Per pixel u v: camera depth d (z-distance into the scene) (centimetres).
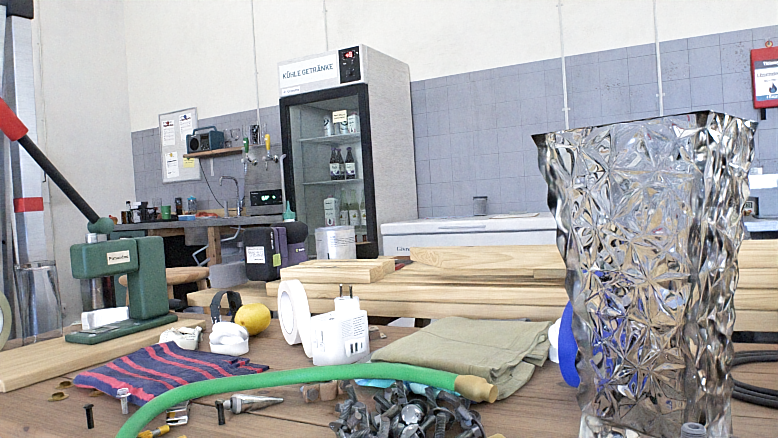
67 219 422.7
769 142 261.7
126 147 474.1
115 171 463.4
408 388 56.5
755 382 52.3
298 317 76.2
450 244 270.6
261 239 117.0
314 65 306.3
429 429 47.7
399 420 46.8
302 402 56.3
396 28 352.3
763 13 258.7
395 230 283.8
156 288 91.1
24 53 105.6
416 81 348.2
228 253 397.1
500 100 323.9
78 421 53.6
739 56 265.1
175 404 52.1
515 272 100.6
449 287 89.7
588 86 300.3
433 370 49.9
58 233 415.6
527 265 85.4
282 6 393.2
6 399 61.1
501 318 84.9
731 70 267.3
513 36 317.7
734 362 57.4
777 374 54.1
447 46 337.0
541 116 313.4
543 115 312.8
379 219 302.0
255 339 84.7
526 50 314.8
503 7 319.2
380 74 309.8
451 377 48.3
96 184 446.7
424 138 348.3
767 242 76.4
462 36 332.1
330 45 376.3
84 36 439.7
